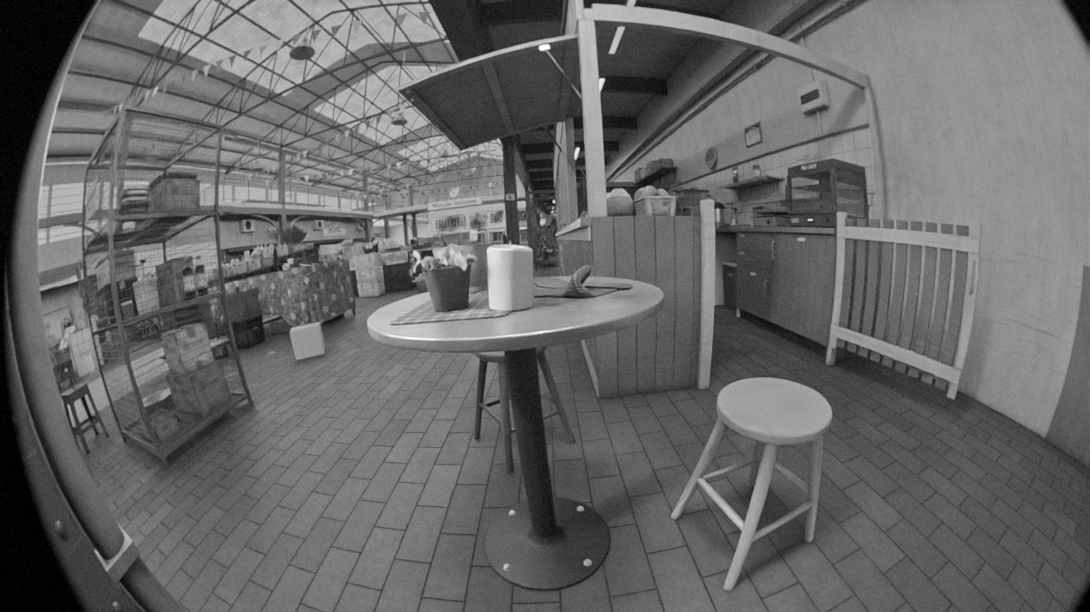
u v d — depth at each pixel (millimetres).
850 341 1604
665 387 1767
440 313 531
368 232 21279
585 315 475
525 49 1404
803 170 2034
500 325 444
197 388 1037
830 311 1840
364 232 22215
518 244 8062
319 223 15930
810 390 714
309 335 2499
